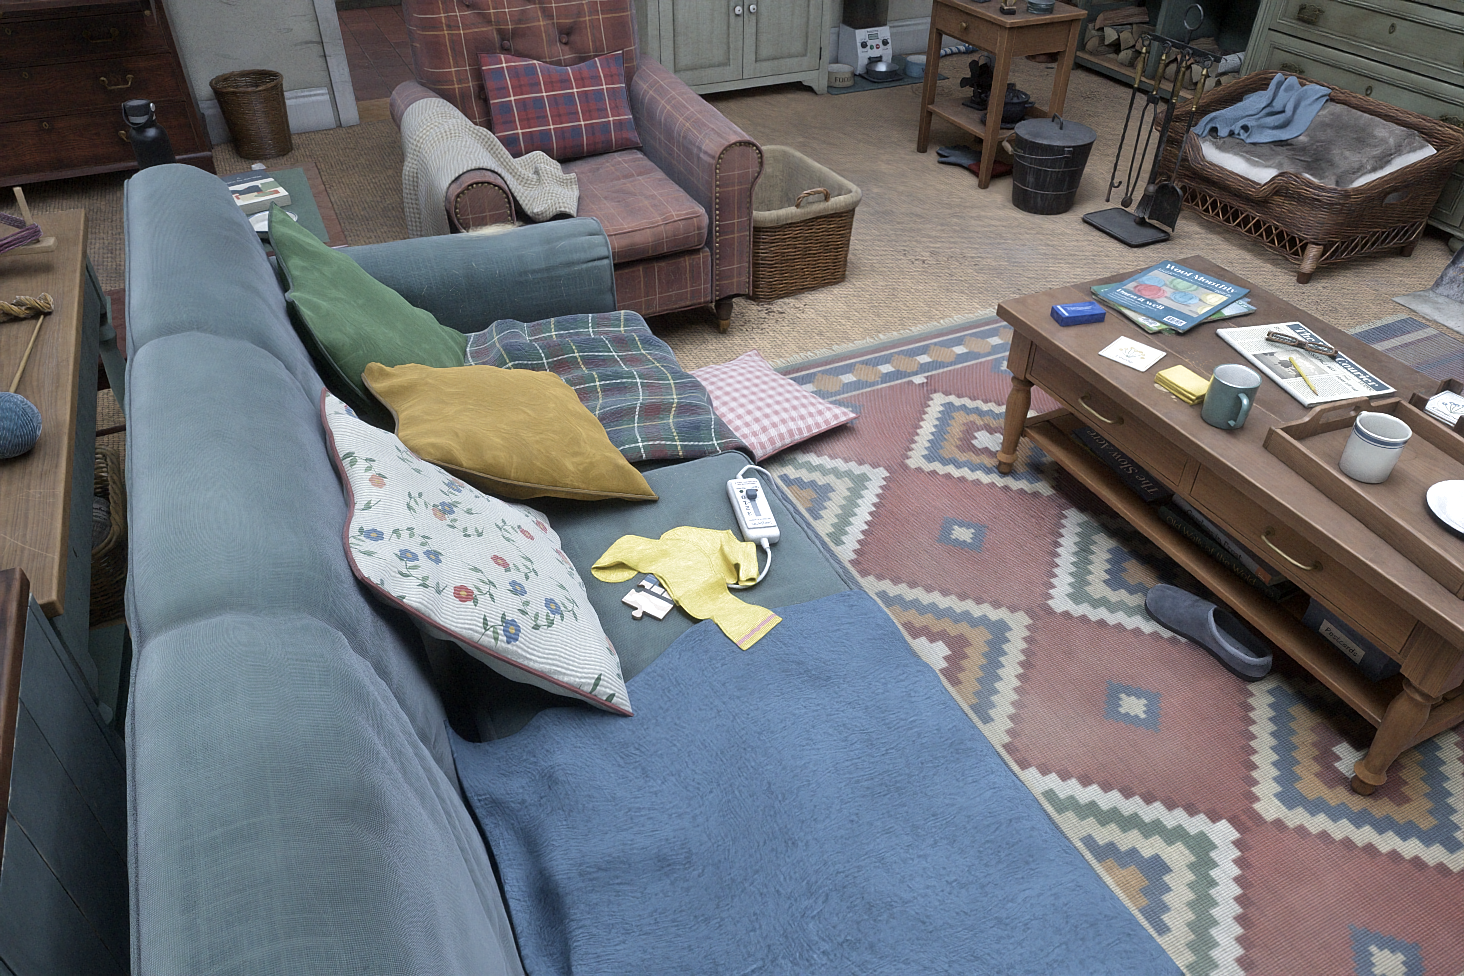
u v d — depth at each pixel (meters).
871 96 4.872
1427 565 1.569
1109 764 1.824
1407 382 2.018
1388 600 1.615
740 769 1.274
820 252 3.205
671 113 2.859
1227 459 1.806
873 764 1.289
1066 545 2.295
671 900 1.145
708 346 2.987
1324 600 1.725
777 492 1.786
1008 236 3.622
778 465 2.521
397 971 0.706
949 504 2.407
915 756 1.304
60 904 0.848
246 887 0.706
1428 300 3.232
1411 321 3.149
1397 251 3.562
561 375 2.034
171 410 1.168
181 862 0.720
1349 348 2.122
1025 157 3.678
